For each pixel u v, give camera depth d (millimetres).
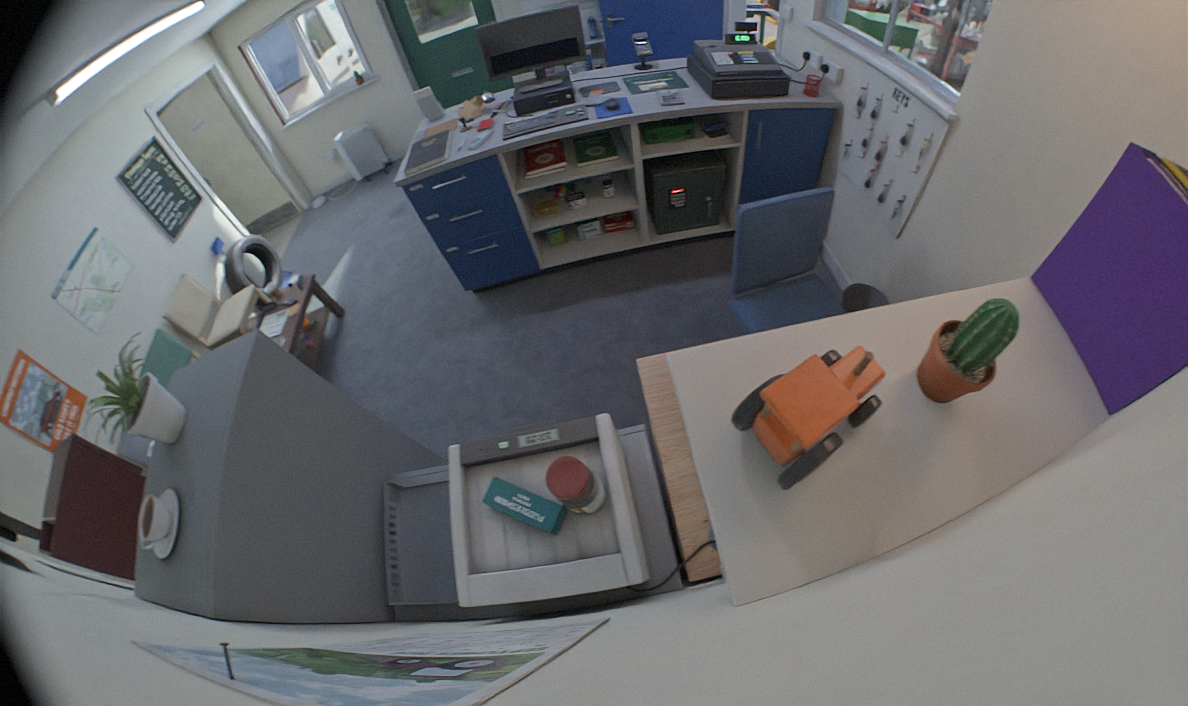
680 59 1904
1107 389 365
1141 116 340
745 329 1565
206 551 395
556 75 1667
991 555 145
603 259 2390
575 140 1945
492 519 770
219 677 92
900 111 1241
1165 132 290
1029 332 449
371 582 823
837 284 2202
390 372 2131
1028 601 75
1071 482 180
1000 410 398
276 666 149
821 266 2275
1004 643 62
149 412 423
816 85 1548
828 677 98
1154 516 56
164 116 1553
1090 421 367
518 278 2357
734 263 1480
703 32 2536
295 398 732
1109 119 439
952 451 383
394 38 2444
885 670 85
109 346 1003
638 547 765
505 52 1446
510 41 1407
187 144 1955
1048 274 455
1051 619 56
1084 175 593
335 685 135
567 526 758
